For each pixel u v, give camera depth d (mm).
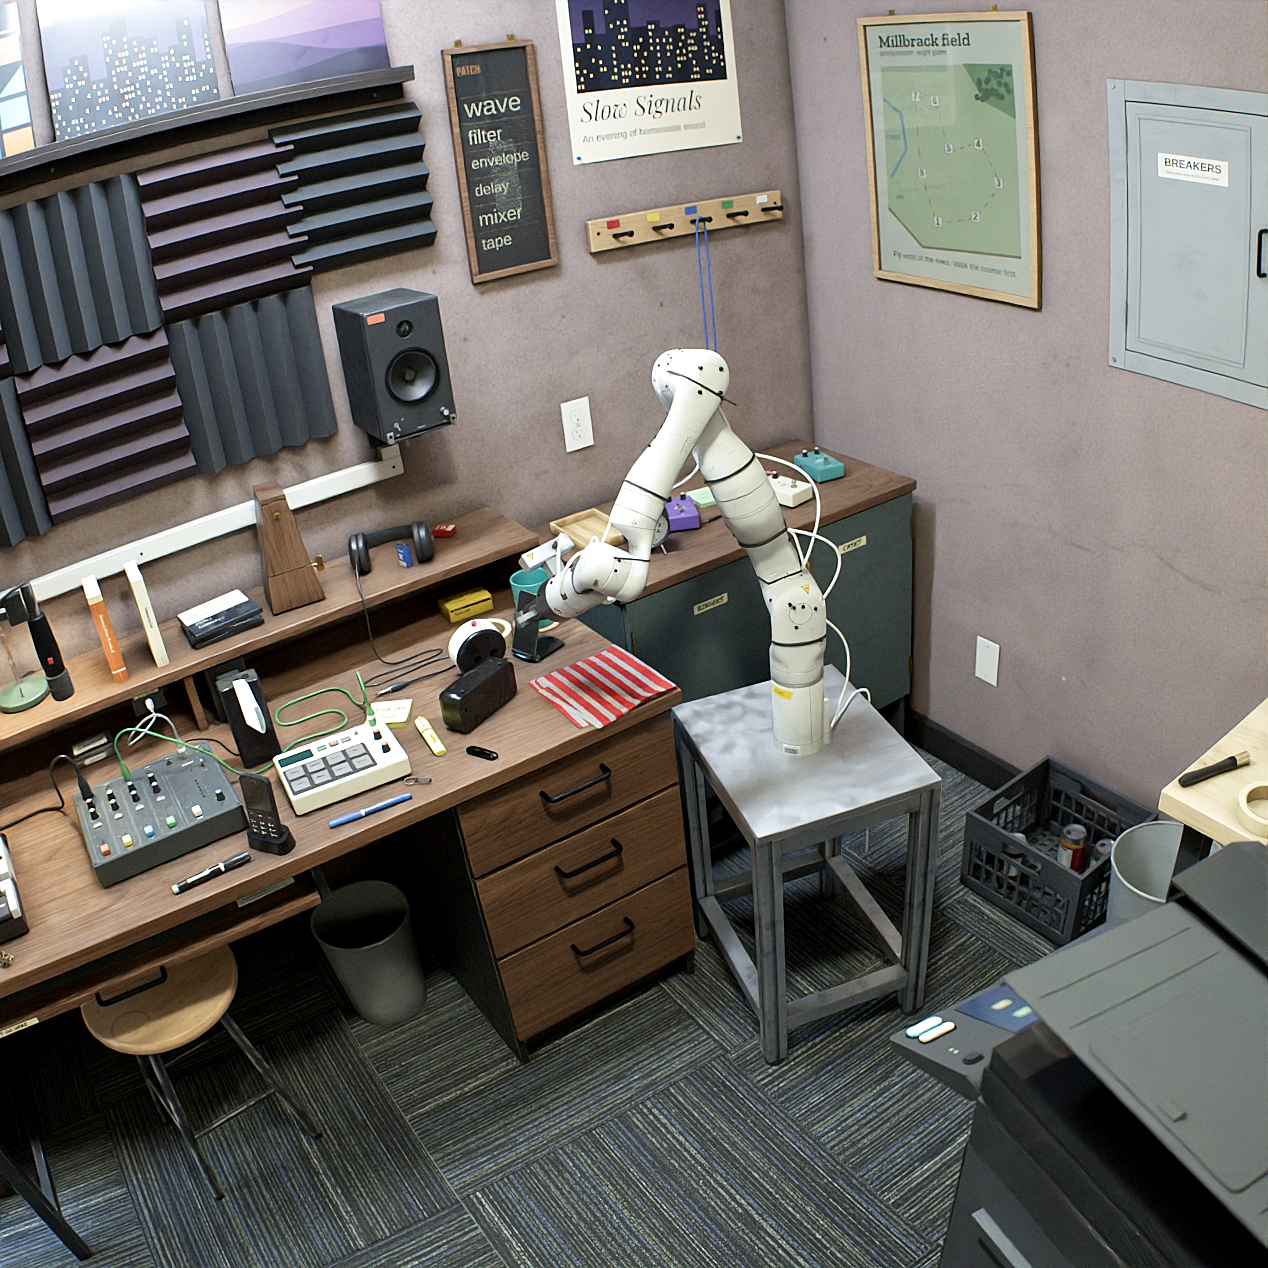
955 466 2471
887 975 2036
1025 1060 733
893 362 2519
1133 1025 649
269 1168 1857
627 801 1960
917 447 2555
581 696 1911
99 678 1840
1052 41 1791
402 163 1975
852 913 2392
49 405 1736
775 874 1786
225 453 1986
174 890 1507
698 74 2279
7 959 1366
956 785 2757
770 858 1776
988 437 2351
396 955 2122
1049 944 2218
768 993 1918
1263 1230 482
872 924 2173
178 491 1970
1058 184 1930
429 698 1960
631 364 2466
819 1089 1964
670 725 1955
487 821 1793
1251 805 1360
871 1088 1949
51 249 1648
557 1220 1745
